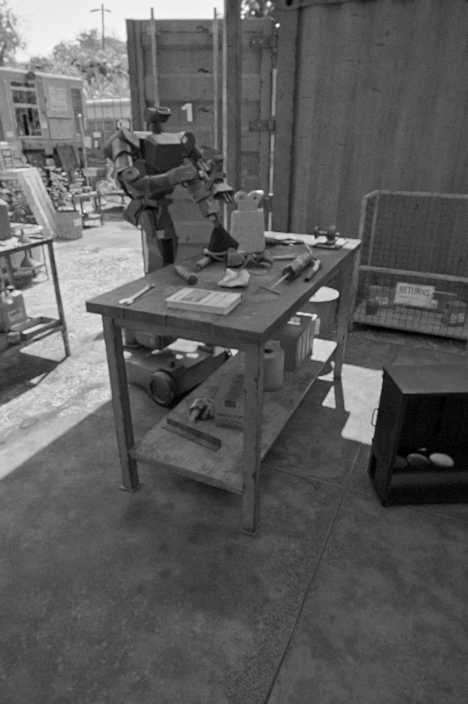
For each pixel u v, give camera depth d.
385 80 3.432
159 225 2.464
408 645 1.371
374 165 3.696
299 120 3.825
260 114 3.918
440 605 1.492
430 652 1.350
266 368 2.269
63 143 10.469
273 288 1.765
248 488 1.684
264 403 2.228
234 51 2.975
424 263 3.827
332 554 1.684
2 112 9.042
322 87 3.654
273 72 6.288
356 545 1.722
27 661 1.321
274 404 2.220
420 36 3.226
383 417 1.862
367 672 1.300
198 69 3.805
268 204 4.205
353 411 2.575
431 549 1.702
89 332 3.617
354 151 3.747
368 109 3.565
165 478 2.063
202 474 1.758
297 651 1.358
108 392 2.755
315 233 2.473
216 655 1.347
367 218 3.499
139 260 5.741
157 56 3.762
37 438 2.330
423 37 3.221
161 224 2.473
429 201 3.629
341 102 3.614
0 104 8.970
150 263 2.594
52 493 1.968
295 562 1.652
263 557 1.673
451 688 1.256
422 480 2.022
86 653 1.347
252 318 1.471
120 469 2.117
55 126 10.261
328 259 2.193
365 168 3.732
